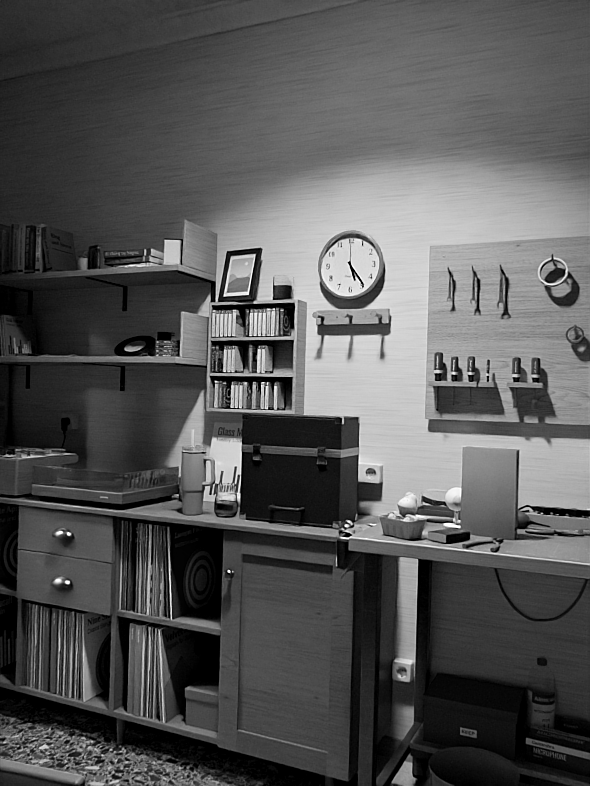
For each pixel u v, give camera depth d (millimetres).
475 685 2304
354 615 2136
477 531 1935
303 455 2299
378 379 2573
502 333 2364
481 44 2437
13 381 3314
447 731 2187
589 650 2265
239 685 2291
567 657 2292
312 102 2699
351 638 2126
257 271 2709
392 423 2548
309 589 2194
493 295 2378
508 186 2392
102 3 2823
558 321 2291
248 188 2809
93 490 2539
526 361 2331
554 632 2310
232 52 2849
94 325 3120
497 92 2412
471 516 1945
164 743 2578
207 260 2797
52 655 2650
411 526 1836
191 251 2693
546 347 2305
